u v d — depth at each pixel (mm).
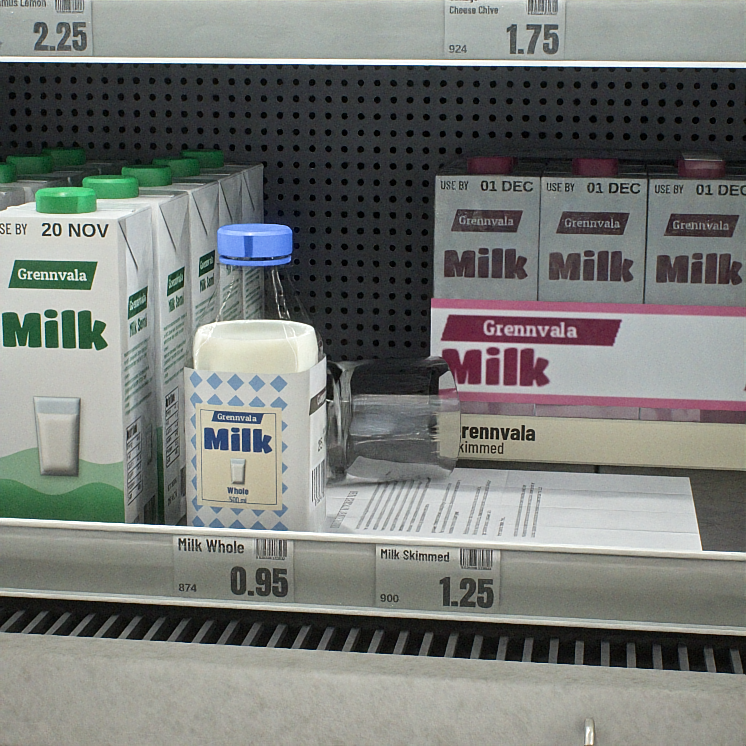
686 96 1217
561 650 826
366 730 728
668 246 1084
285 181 1271
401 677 739
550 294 1101
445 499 1034
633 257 1088
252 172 1153
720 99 1214
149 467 916
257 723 735
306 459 859
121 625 856
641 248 1086
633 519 993
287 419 846
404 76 1242
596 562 812
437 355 1119
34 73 1281
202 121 1271
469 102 1239
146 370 903
